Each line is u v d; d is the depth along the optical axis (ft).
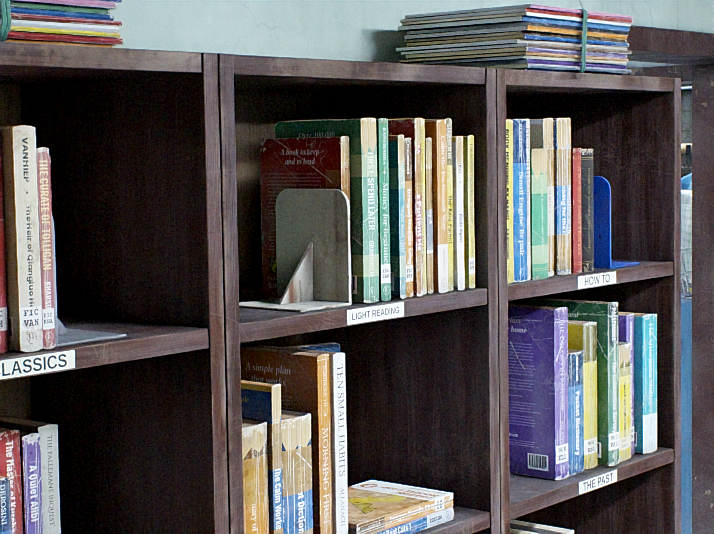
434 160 5.805
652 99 7.227
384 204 5.535
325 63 5.198
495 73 5.987
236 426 4.913
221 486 4.869
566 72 6.410
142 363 5.025
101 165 5.088
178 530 4.967
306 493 5.256
